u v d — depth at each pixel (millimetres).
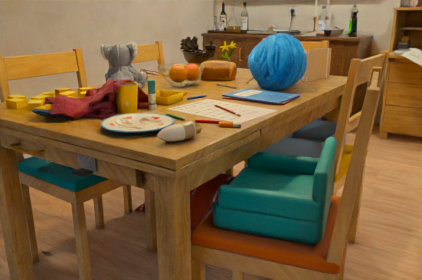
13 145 1275
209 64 1942
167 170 927
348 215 966
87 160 1115
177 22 4234
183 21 4310
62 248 1956
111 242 2004
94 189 1570
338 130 1502
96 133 1106
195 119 1243
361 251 1917
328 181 1048
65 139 1110
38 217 2253
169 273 1069
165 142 1026
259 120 1228
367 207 2346
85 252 1585
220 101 1485
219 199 1123
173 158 914
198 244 1150
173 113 1318
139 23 3797
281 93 1565
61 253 1915
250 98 1479
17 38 2865
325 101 1674
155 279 1725
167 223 1026
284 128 1496
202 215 2057
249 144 1290
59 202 2430
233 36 4153
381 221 2189
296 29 4253
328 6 3930
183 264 1072
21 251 1549
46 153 1227
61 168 1629
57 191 1568
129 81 1328
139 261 1850
